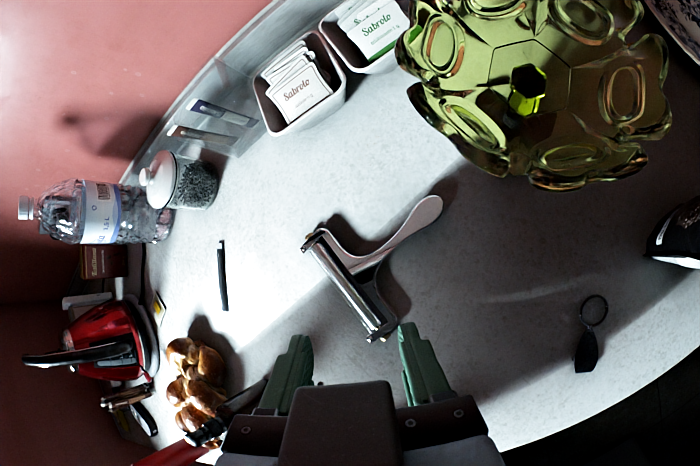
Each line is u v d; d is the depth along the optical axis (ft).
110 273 1.628
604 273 0.629
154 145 1.344
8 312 1.689
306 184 1.087
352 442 0.183
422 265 0.886
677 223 0.429
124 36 0.762
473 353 0.792
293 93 0.890
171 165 1.056
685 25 0.405
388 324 0.873
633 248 0.586
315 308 1.044
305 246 1.021
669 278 0.510
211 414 1.086
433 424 0.251
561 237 0.702
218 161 1.324
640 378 0.514
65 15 0.521
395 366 0.899
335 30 0.931
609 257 0.625
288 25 1.084
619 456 1.837
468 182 0.836
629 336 0.562
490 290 0.788
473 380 0.782
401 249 0.918
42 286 1.926
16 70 0.520
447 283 0.848
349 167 1.013
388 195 0.947
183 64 1.056
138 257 1.693
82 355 1.042
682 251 0.399
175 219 1.473
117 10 0.650
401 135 0.936
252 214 1.200
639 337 0.543
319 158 1.069
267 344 1.139
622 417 2.143
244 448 0.238
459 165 0.850
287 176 1.129
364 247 0.974
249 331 1.186
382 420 0.203
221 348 1.270
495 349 0.763
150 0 0.699
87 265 1.460
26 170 0.905
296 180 1.108
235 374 1.225
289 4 0.979
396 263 0.923
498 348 0.759
